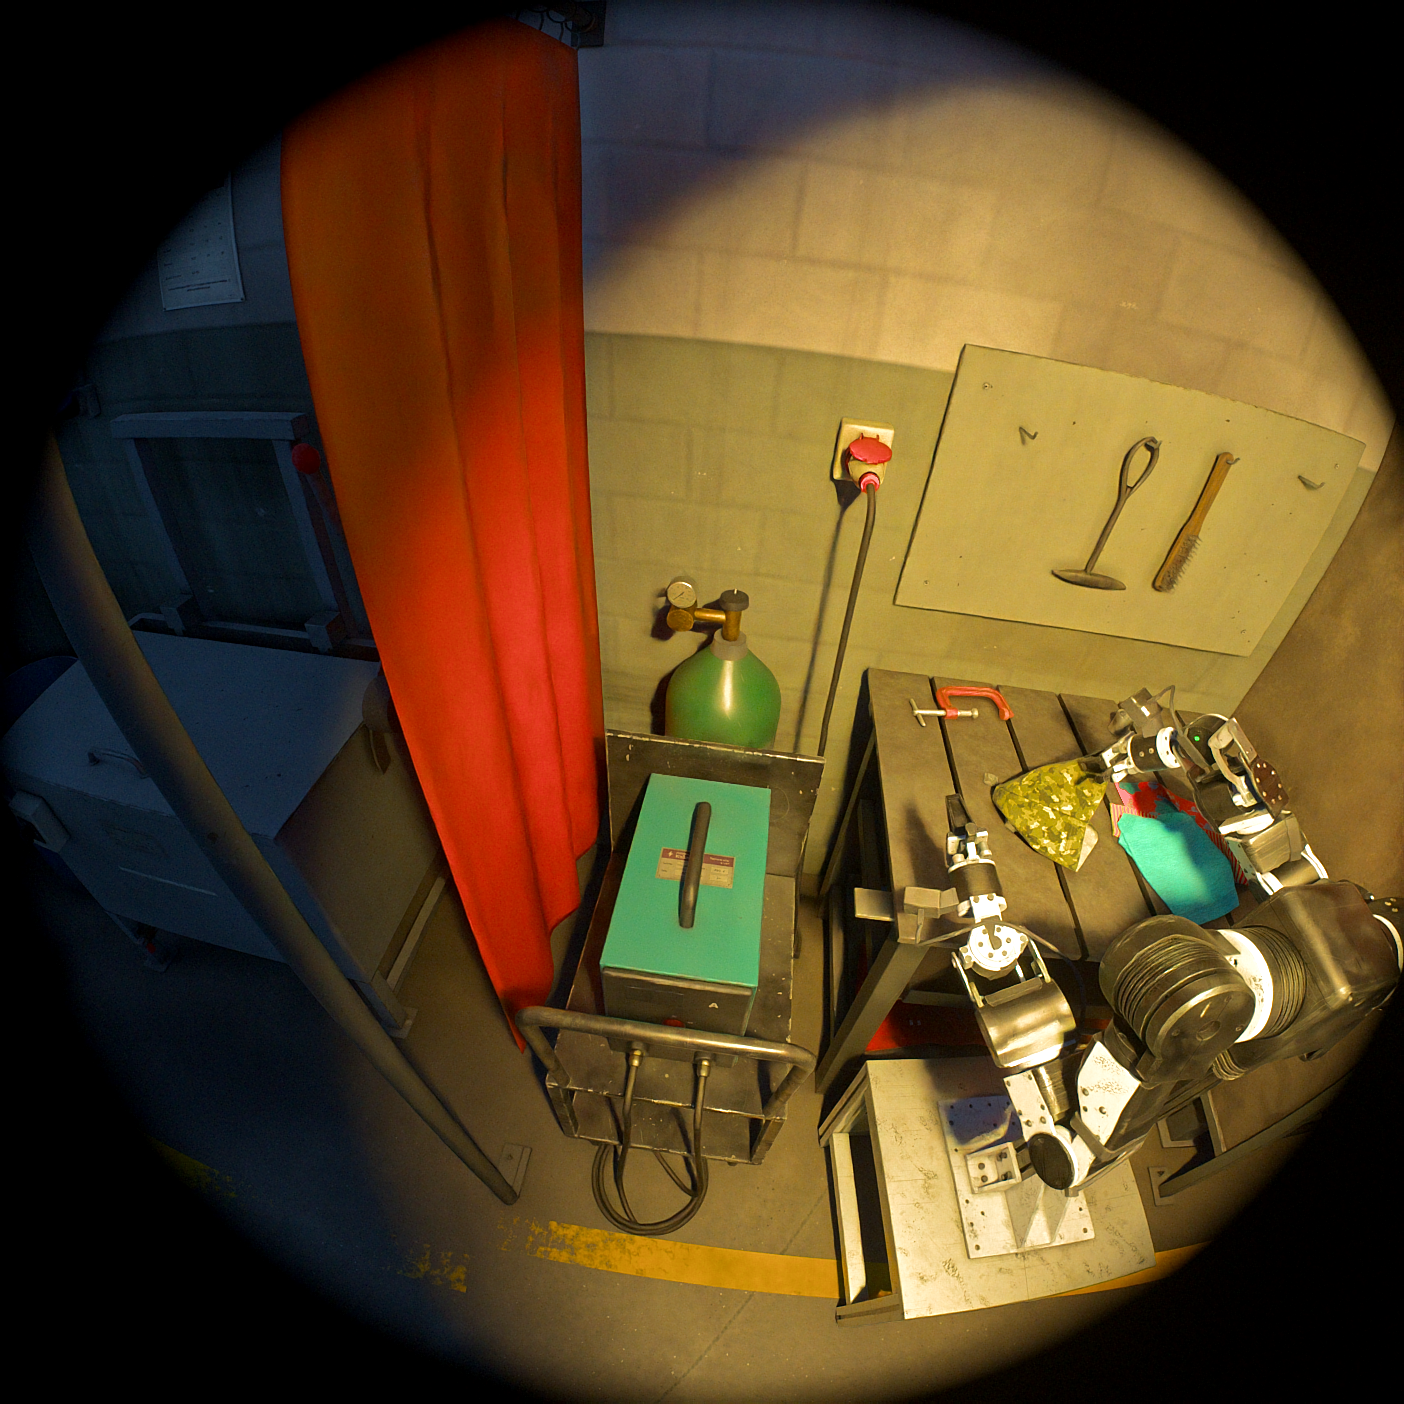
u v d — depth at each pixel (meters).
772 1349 1.048
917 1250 0.858
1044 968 0.652
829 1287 1.144
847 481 1.170
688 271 0.973
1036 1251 0.852
